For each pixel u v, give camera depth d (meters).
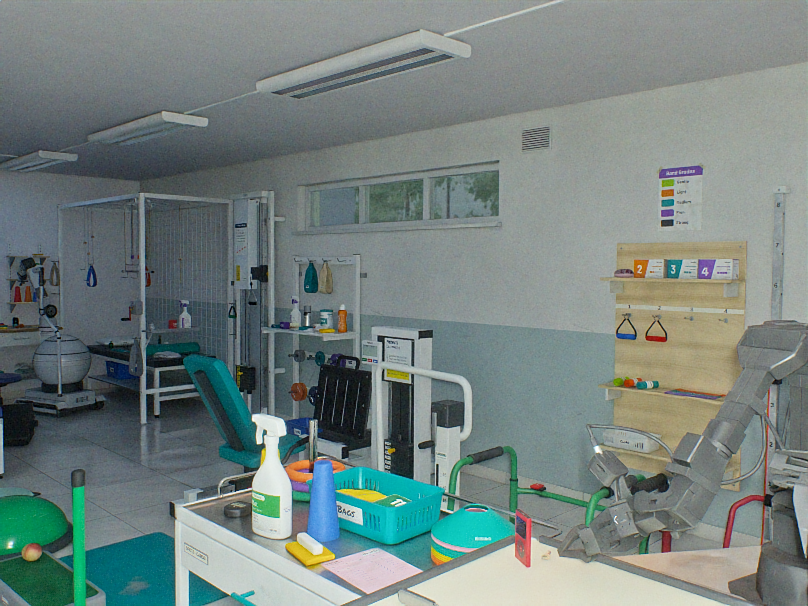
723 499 3.919
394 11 2.906
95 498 4.594
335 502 1.651
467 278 5.169
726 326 3.865
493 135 4.968
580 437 4.543
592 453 4.485
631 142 4.244
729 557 1.334
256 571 1.561
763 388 1.054
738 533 3.857
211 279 7.716
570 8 2.858
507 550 1.223
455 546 1.473
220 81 4.032
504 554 1.206
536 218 4.734
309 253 6.481
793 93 3.616
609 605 1.026
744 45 3.315
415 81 4.002
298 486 1.896
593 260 4.444
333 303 6.258
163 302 8.517
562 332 4.616
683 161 4.025
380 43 3.245
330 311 6.078
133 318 8.896
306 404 6.575
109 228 8.650
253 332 6.961
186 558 1.785
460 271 5.214
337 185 6.309
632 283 4.244
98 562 3.537
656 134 4.133
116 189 8.690
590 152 4.438
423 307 5.488
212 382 4.112
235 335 7.098
